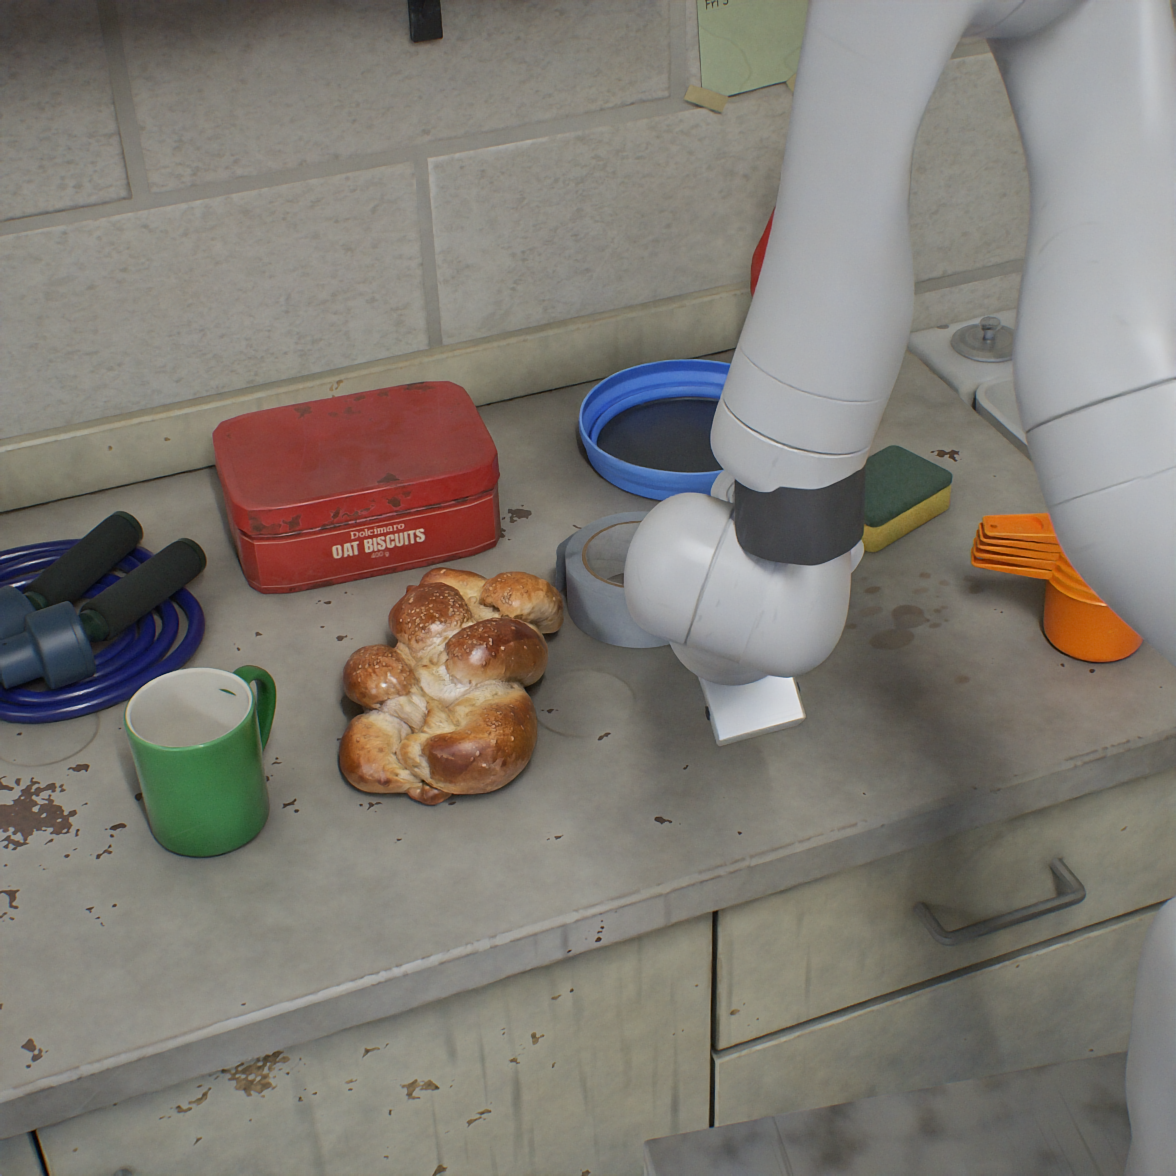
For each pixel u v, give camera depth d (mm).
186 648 1367
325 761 1283
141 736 1205
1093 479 692
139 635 1381
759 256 1564
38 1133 1129
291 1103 1197
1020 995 1437
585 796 1248
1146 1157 751
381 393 1516
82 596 1432
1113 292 690
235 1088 1170
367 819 1236
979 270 1817
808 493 822
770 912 1272
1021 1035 1467
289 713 1324
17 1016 1112
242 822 1205
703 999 1296
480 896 1178
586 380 1672
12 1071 1080
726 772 1264
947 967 1382
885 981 1363
